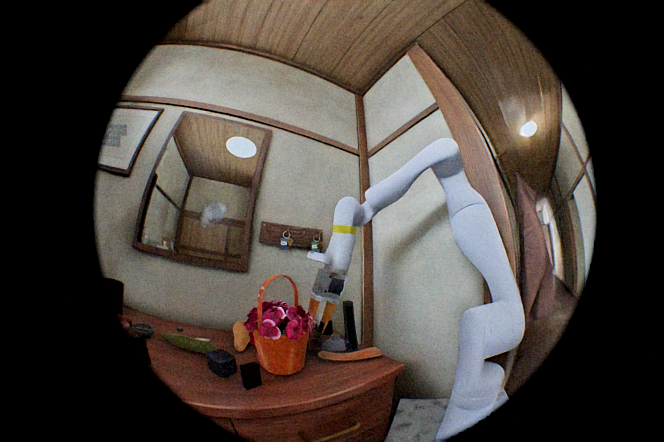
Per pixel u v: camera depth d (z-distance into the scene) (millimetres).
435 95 594
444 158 373
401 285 631
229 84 627
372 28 665
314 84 957
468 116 463
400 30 653
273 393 173
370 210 500
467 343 161
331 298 431
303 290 602
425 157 402
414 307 552
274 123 711
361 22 629
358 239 805
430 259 550
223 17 424
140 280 269
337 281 416
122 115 247
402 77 810
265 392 170
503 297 180
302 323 311
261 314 277
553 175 1712
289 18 572
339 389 210
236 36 597
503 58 577
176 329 265
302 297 591
